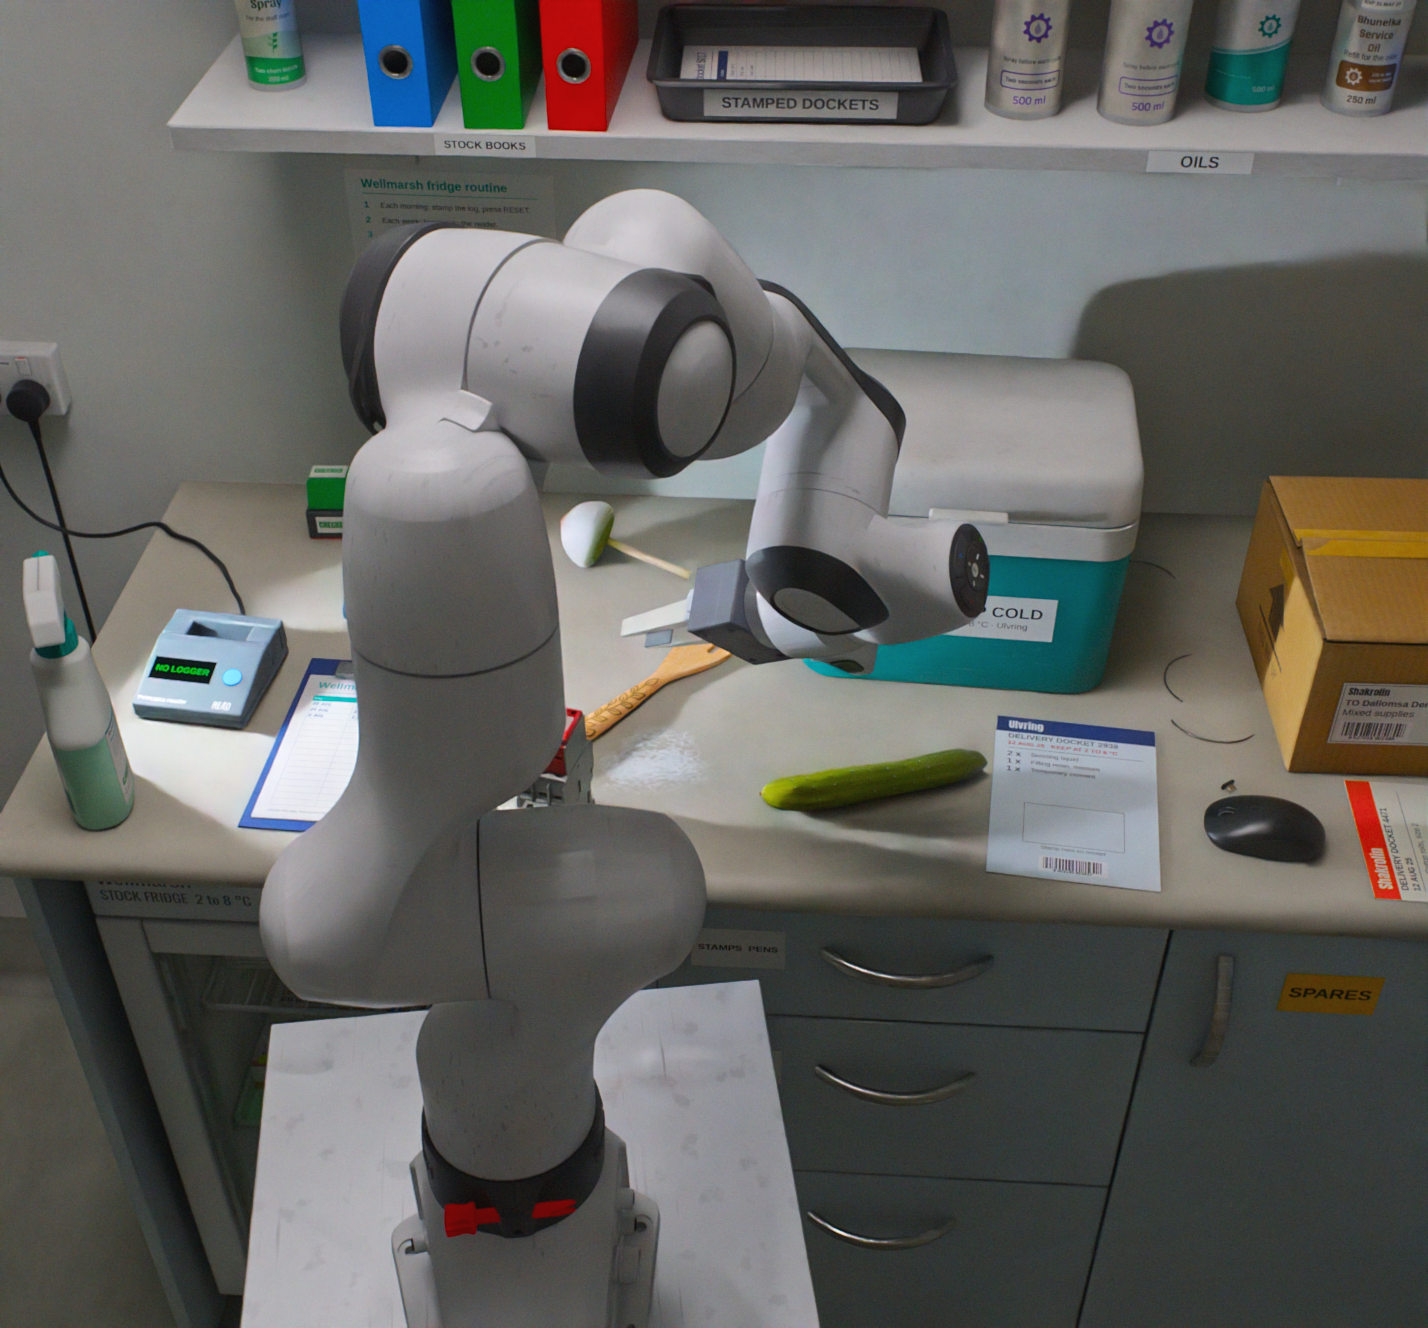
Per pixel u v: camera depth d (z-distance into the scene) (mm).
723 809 1569
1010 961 1558
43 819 1560
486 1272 1110
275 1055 1355
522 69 1444
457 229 914
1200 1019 1592
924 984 1536
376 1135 1297
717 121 1469
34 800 1579
